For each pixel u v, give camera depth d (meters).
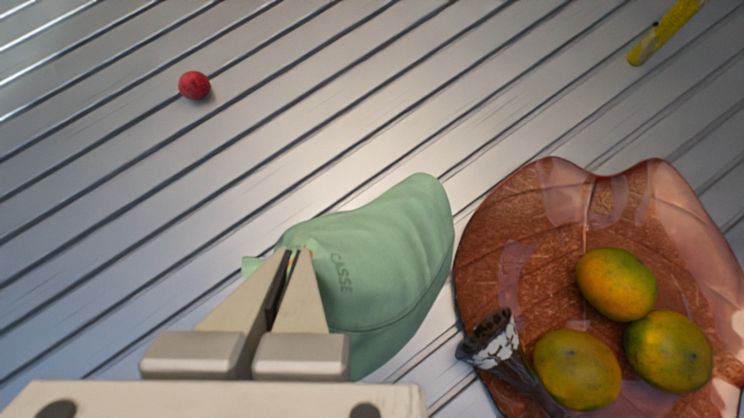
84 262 0.484
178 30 0.572
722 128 0.525
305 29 0.571
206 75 0.553
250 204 0.502
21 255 0.487
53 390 0.078
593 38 0.564
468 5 0.580
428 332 0.460
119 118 0.536
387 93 0.543
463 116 0.546
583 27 0.569
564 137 0.537
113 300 0.472
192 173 0.514
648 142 0.521
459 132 0.527
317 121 0.533
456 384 0.445
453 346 0.456
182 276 0.479
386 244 0.195
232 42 0.566
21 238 0.493
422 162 0.516
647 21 0.570
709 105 0.534
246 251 0.487
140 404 0.076
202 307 0.469
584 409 0.377
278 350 0.092
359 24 0.583
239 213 0.499
